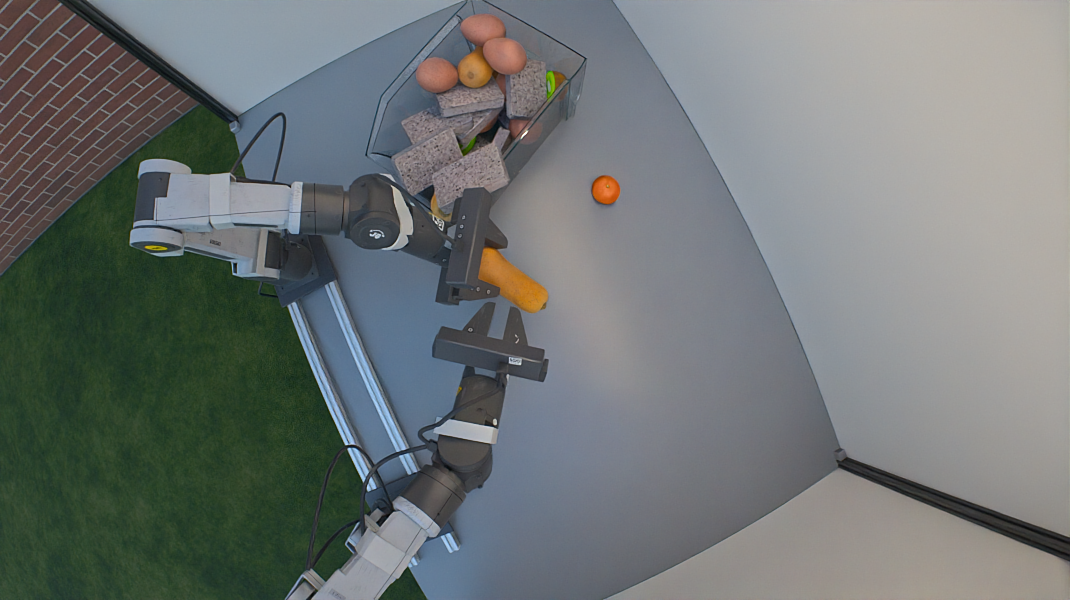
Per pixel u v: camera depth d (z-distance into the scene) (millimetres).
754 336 822
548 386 817
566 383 817
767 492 796
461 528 795
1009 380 358
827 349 735
